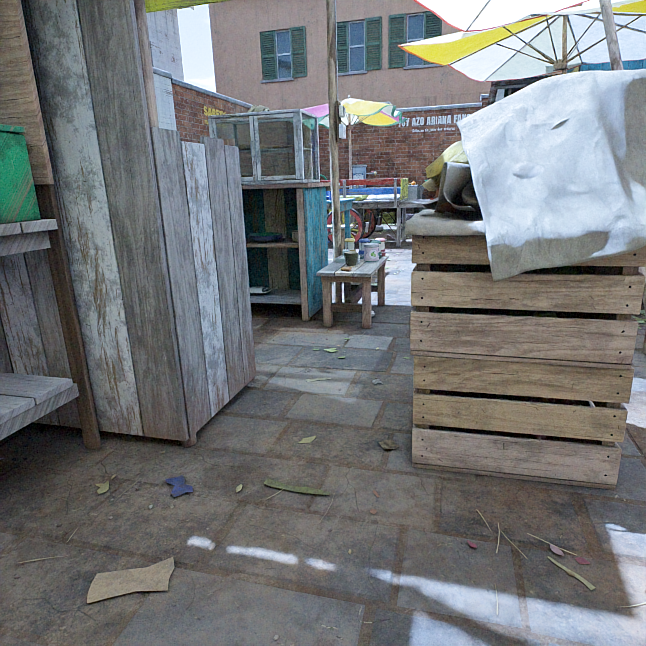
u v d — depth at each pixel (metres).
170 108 6.534
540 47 4.899
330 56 3.140
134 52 1.307
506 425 1.403
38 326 1.675
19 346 1.723
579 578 1.079
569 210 1.193
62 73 1.382
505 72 5.492
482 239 1.276
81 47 1.344
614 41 2.485
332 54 3.136
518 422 1.391
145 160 1.388
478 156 1.266
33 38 1.376
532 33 4.635
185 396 1.620
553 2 3.574
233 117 3.001
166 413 1.628
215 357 1.808
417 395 1.447
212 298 1.765
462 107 9.741
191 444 1.689
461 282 1.323
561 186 1.204
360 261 3.226
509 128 1.290
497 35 4.433
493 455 1.439
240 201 1.953
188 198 1.581
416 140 10.166
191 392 1.653
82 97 1.386
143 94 1.344
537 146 1.249
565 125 1.227
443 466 1.495
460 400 1.417
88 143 1.422
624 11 3.984
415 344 1.410
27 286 1.636
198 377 1.694
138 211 1.441
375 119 8.647
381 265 3.161
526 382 1.353
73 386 1.563
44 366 1.717
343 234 5.039
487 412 1.406
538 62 5.181
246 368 2.082
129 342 1.591
